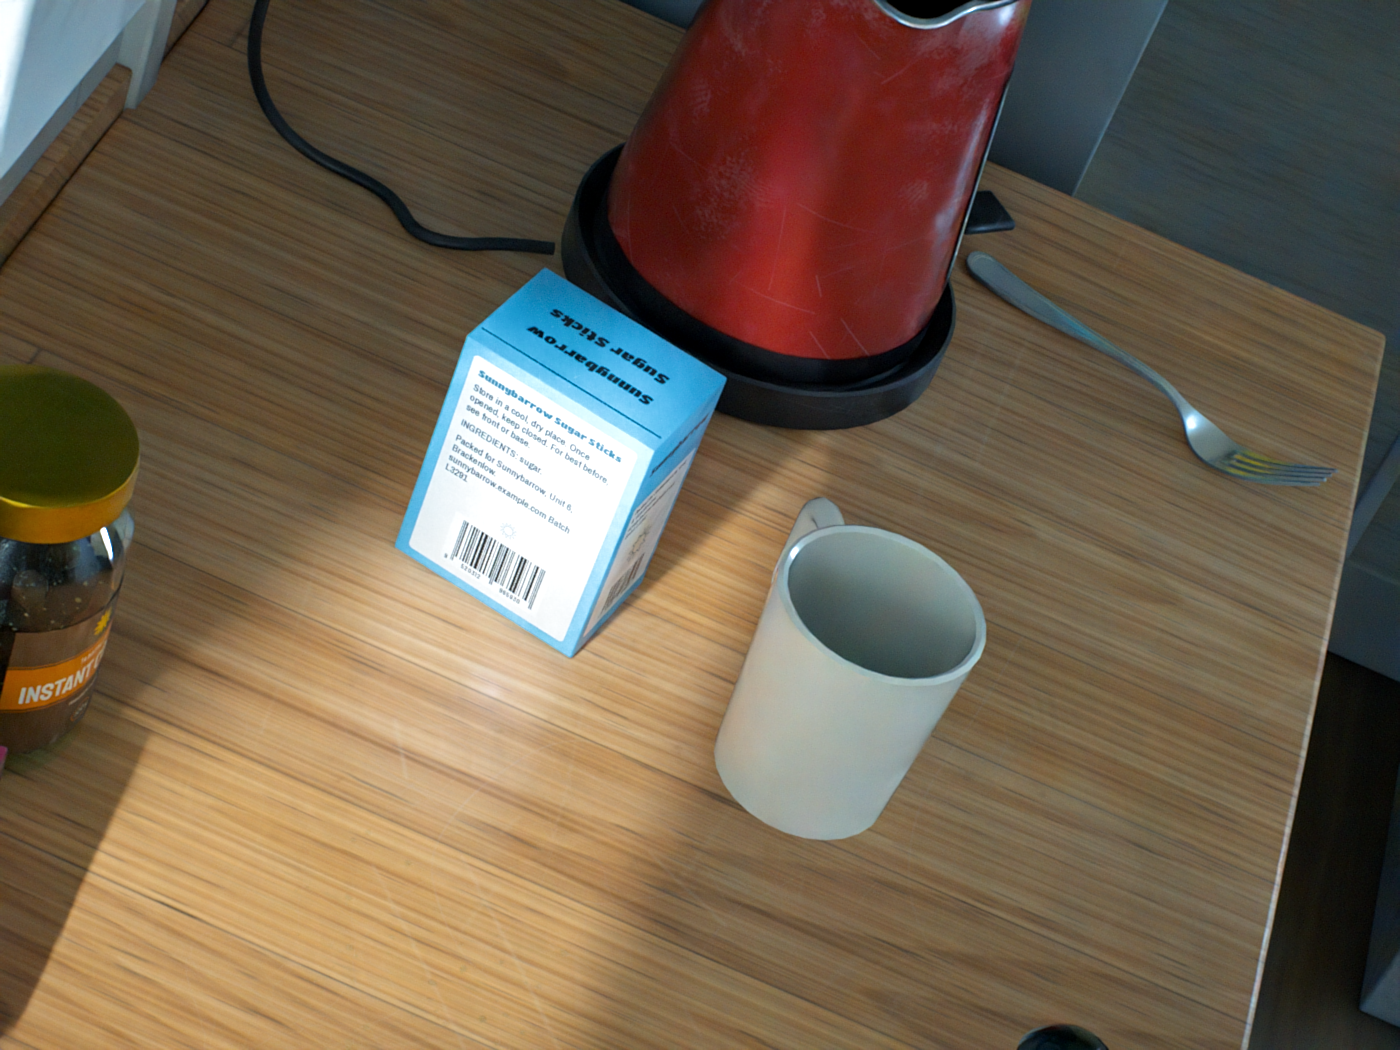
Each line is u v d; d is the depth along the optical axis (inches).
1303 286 107.27
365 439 54.38
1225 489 60.44
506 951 47.66
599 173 60.02
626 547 51.27
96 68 56.83
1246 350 63.72
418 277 57.71
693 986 48.26
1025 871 51.98
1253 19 102.01
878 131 54.46
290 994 45.92
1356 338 65.17
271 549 51.94
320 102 60.38
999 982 50.14
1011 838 52.40
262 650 50.36
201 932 46.21
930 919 50.63
